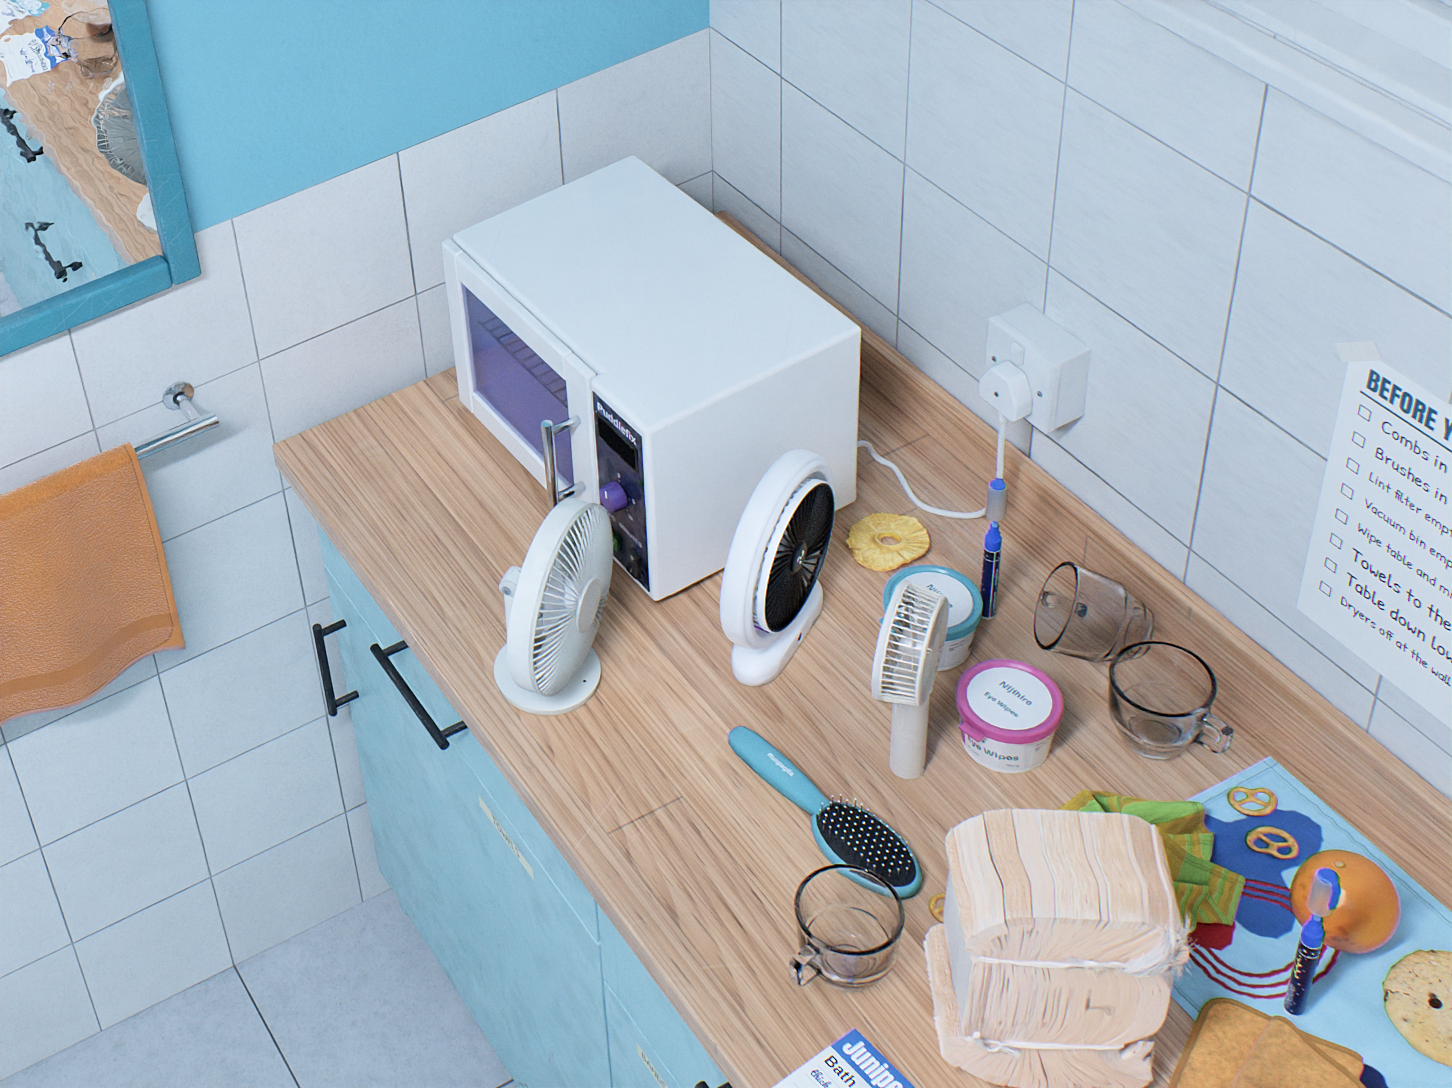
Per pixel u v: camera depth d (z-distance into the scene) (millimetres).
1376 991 1622
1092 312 1882
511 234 2179
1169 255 1757
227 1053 2742
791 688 1952
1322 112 1502
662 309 2042
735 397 1942
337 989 2790
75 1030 2777
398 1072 2679
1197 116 1665
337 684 2638
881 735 1892
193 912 2752
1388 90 1477
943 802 1825
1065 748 1848
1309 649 1776
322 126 2181
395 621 2125
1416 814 1699
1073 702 1886
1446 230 1475
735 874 1803
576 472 2098
